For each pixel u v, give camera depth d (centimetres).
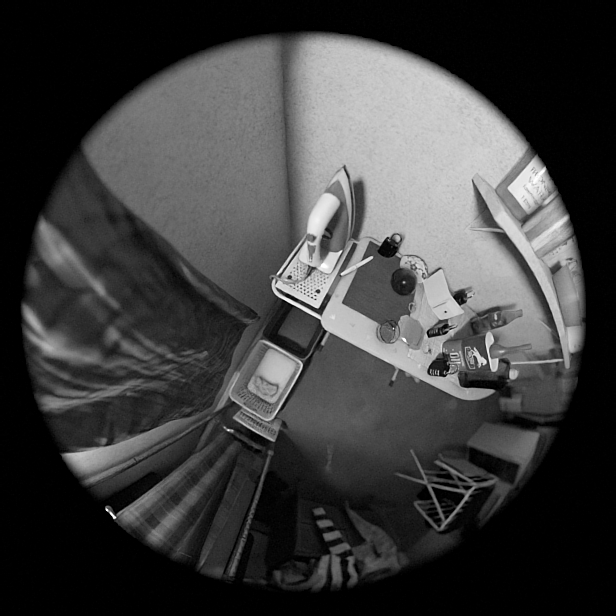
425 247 39.8
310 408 108.8
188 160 14.7
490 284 30.5
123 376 13.8
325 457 96.4
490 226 19.1
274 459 95.0
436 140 13.1
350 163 29.5
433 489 60.7
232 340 54.5
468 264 32.6
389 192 31.7
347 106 15.2
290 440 100.8
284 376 114.8
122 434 11.9
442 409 104.7
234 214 33.7
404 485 81.6
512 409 72.4
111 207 6.4
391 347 37.7
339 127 21.0
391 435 100.7
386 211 37.7
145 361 17.9
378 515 63.1
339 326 39.0
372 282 42.1
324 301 114.4
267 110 17.0
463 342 29.0
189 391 35.4
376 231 46.7
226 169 22.6
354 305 40.2
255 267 59.0
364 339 38.2
